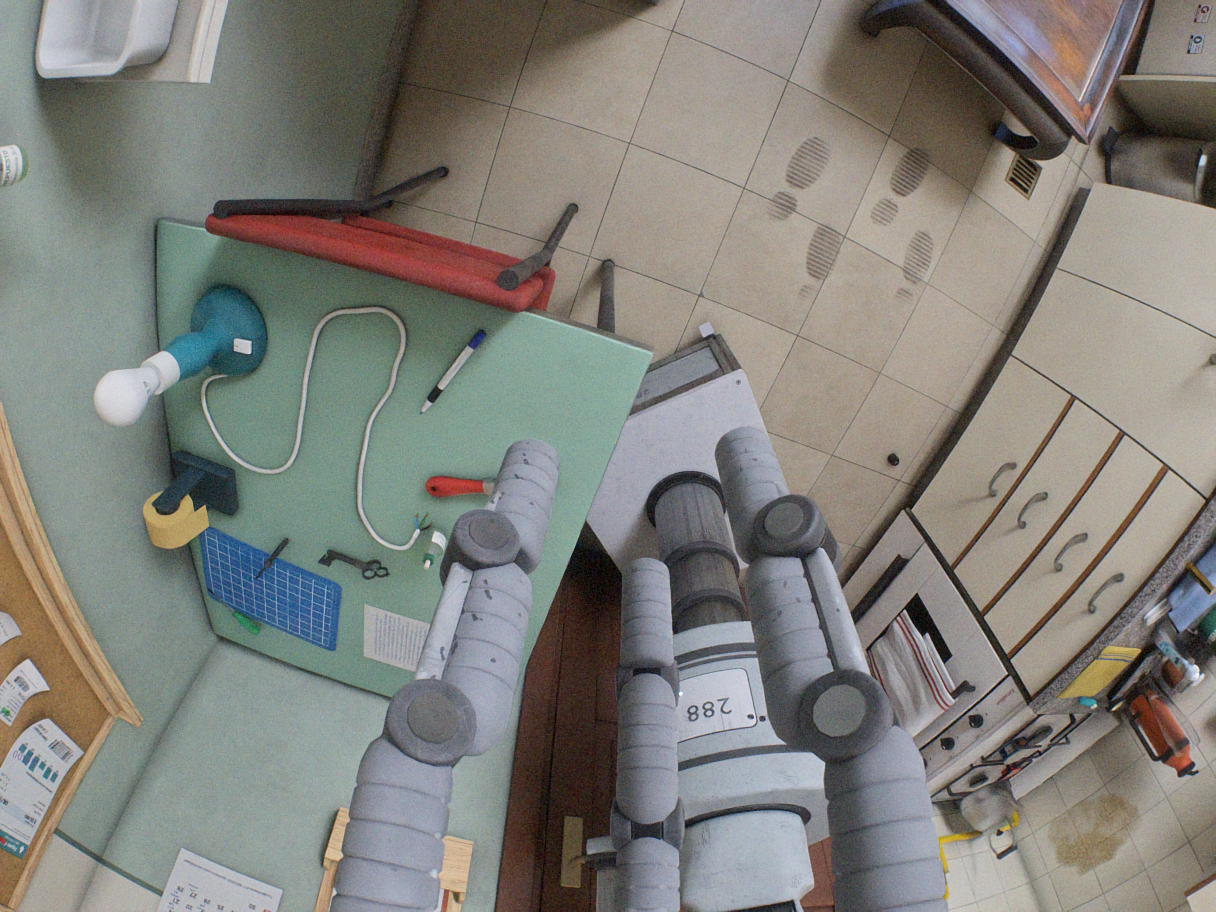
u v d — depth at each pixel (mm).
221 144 542
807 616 85
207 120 489
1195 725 687
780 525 99
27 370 339
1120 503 789
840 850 54
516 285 476
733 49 950
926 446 1503
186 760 705
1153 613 655
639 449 1148
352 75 792
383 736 71
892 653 1301
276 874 622
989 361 1338
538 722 1103
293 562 773
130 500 584
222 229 426
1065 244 1080
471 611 94
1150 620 662
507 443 648
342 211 689
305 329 564
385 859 54
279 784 766
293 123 692
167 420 629
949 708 1095
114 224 408
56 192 302
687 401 1085
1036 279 1188
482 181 1127
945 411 1434
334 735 905
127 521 583
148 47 237
